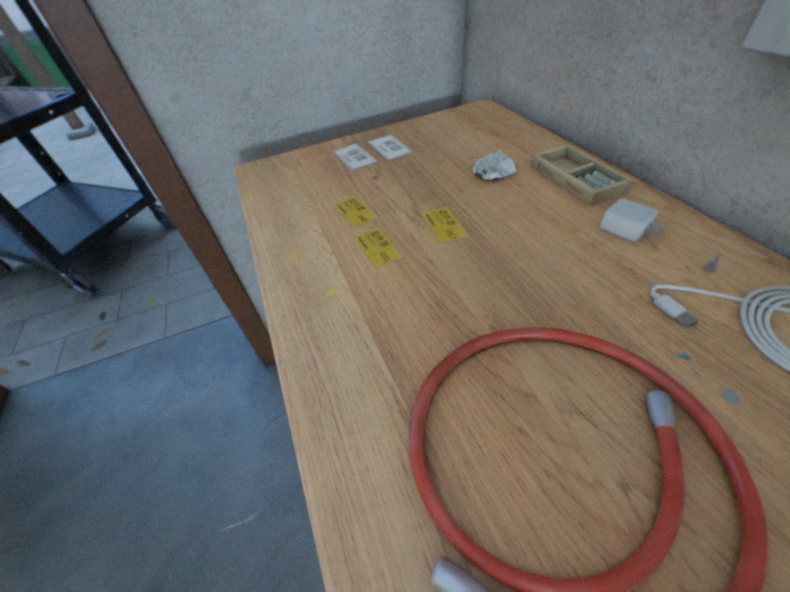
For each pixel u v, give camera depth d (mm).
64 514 1020
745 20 372
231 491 1017
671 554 238
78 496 1050
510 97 734
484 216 505
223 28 650
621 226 439
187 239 872
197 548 931
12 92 1601
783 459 269
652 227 438
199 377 1289
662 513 245
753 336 335
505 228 483
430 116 756
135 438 1155
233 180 832
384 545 257
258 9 650
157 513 998
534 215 496
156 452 1116
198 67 673
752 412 293
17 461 1142
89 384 1316
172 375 1306
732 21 381
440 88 867
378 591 241
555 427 301
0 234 1717
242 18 650
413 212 529
